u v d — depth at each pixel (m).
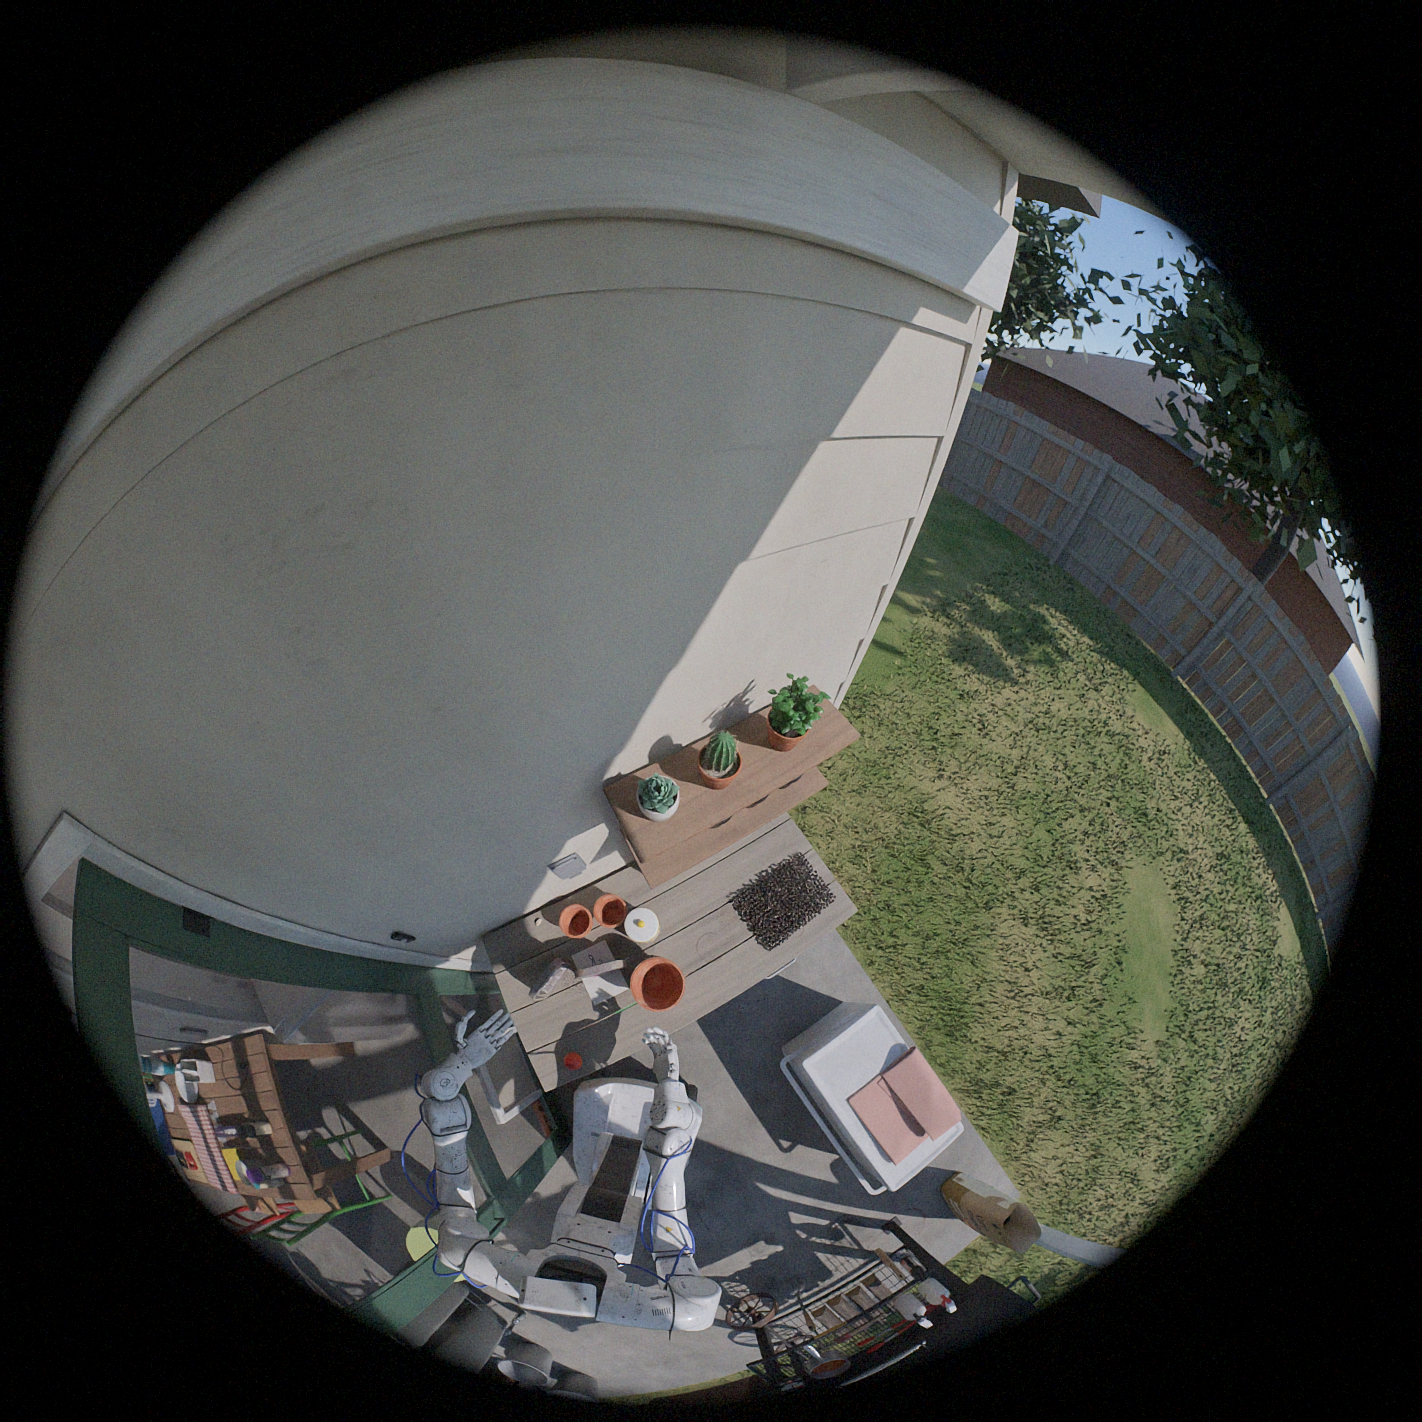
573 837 0.980
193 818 0.326
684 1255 0.447
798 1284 0.652
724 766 0.769
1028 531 4.649
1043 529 4.387
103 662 0.148
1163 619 3.218
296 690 0.340
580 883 1.271
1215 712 2.765
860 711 2.869
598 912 1.191
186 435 0.123
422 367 0.220
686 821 0.795
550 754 0.686
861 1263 0.825
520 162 0.105
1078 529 3.919
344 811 0.498
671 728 0.825
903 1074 1.194
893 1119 1.100
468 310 0.202
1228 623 2.330
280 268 0.080
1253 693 2.157
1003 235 0.226
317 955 0.688
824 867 1.344
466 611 0.410
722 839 1.032
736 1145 1.337
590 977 1.126
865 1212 1.036
